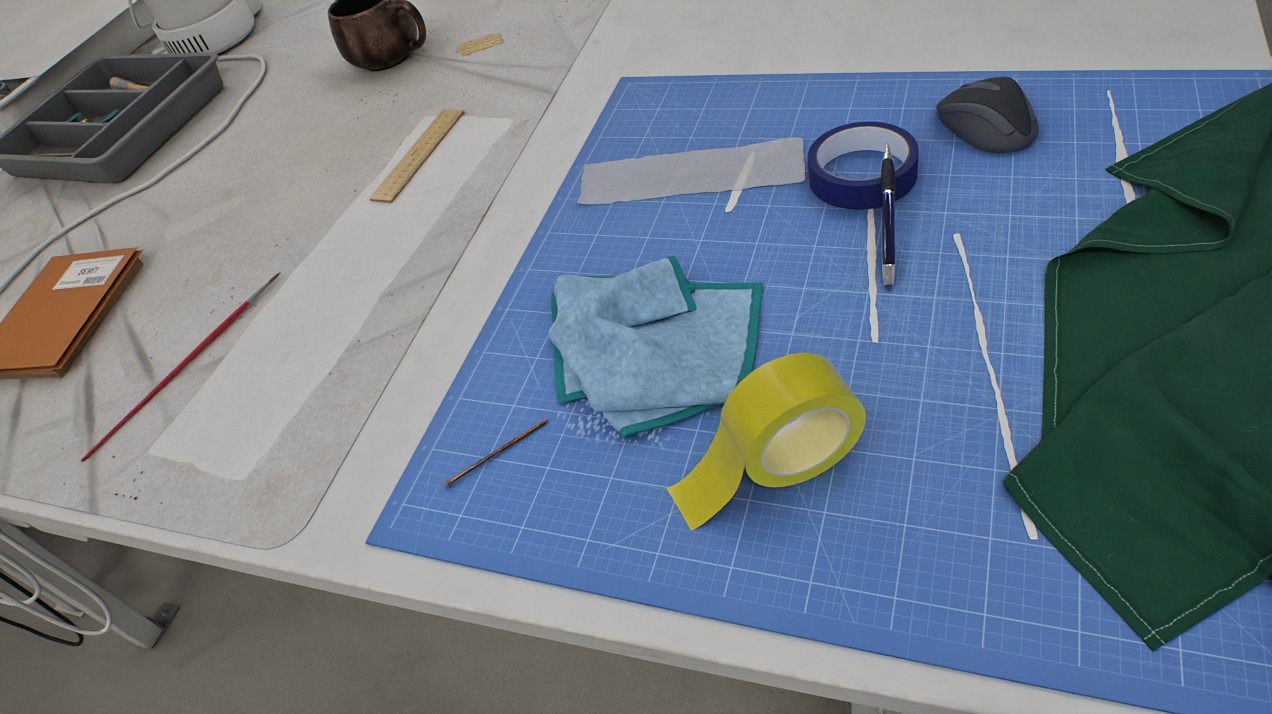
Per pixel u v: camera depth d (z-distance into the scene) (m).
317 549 0.618
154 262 0.920
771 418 0.506
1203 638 0.447
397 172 0.921
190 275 0.887
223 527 0.650
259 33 1.278
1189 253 0.617
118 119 1.096
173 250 0.927
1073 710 0.441
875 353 0.622
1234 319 0.559
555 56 1.025
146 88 1.193
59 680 1.487
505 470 0.625
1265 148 0.658
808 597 0.511
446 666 1.350
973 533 0.515
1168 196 0.647
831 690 0.485
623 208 0.798
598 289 0.662
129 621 1.437
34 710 1.457
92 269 0.904
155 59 1.196
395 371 0.724
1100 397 0.540
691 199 0.785
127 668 1.474
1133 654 0.449
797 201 0.751
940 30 0.887
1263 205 0.631
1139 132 0.715
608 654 1.305
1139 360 0.544
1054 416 0.554
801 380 0.515
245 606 1.508
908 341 0.622
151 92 1.133
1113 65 0.787
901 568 0.510
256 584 1.534
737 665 0.497
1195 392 0.531
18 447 0.766
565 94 0.963
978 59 0.838
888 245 0.666
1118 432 0.527
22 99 1.190
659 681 1.261
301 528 0.633
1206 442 0.486
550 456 0.624
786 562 0.529
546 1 1.132
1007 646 0.467
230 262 0.887
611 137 0.880
